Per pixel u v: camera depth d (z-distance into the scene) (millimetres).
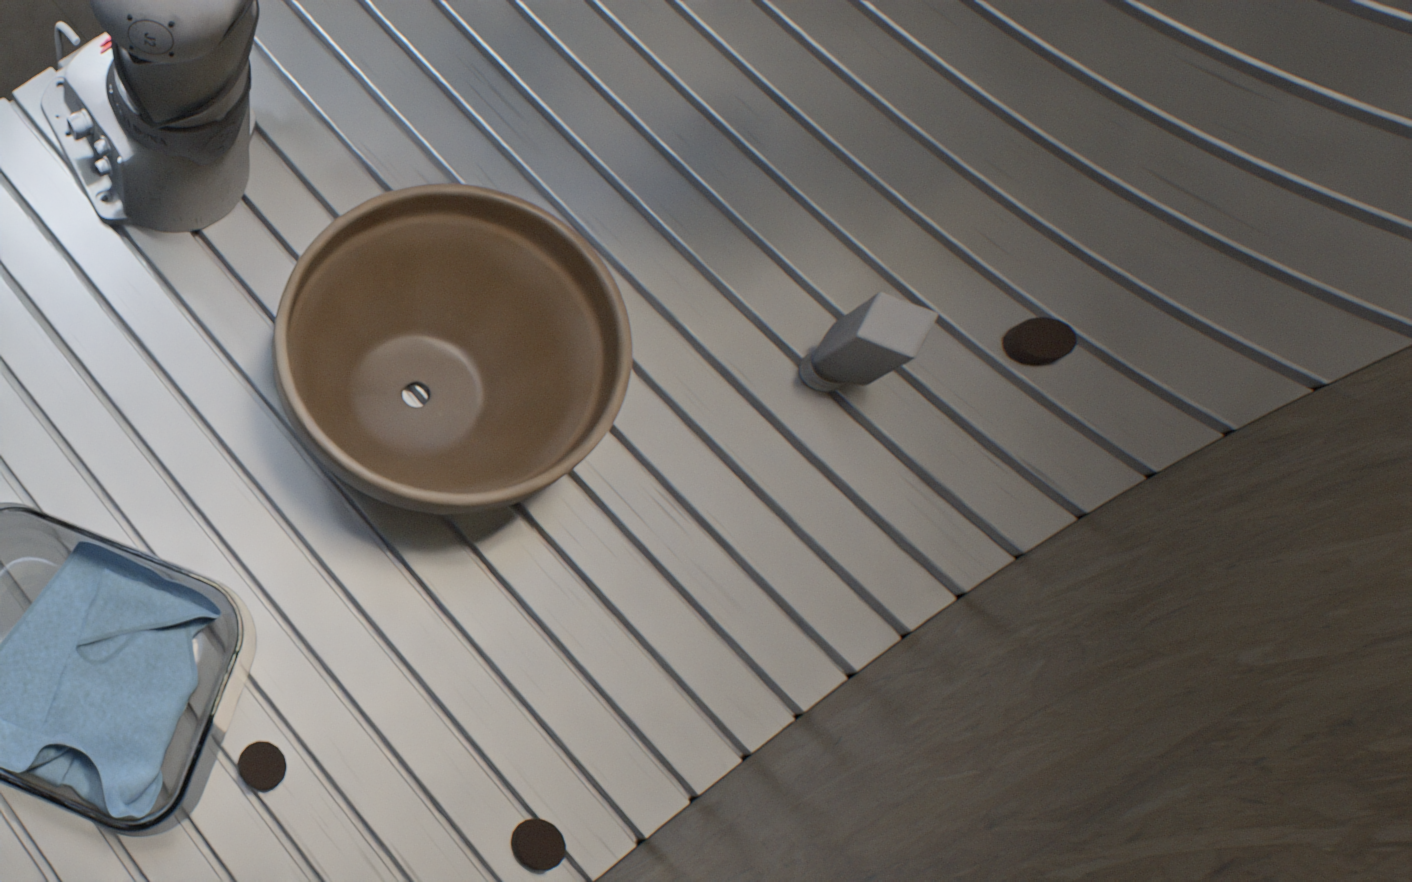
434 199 950
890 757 756
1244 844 508
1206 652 667
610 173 1090
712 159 1091
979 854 587
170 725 933
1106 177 1078
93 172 1084
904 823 661
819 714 925
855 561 986
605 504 1002
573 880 917
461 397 1019
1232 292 1045
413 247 988
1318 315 1038
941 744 728
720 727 956
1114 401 1021
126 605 960
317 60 1126
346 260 972
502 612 976
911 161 1086
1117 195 1071
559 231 933
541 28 1136
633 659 964
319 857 922
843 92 1107
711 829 846
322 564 995
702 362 1036
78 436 1022
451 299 1017
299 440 1023
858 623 972
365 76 1120
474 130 1103
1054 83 1102
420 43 1130
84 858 923
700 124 1101
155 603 958
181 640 958
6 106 1115
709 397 1027
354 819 942
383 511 1001
